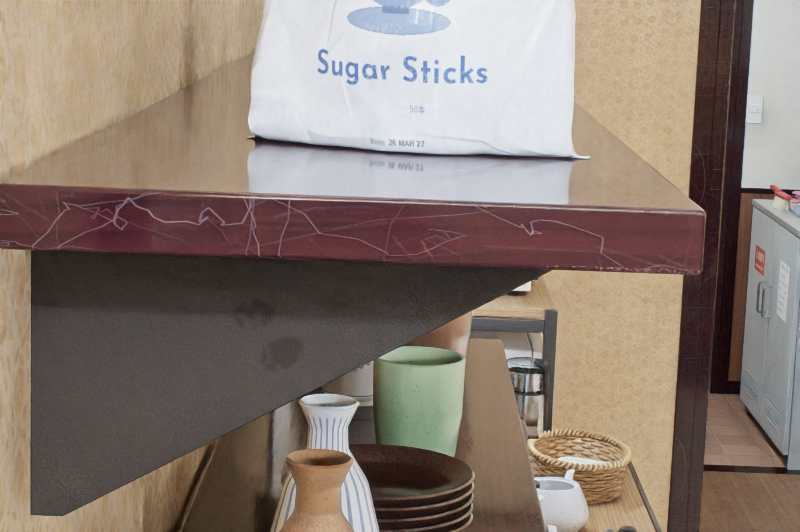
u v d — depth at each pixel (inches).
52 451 25.78
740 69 298.97
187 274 25.34
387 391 49.51
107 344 25.51
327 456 33.40
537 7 27.73
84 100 30.56
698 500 168.01
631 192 24.58
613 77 161.85
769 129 301.06
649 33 161.18
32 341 25.52
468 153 28.49
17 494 26.35
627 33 161.19
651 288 165.03
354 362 25.53
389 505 41.48
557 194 24.05
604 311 165.41
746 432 282.71
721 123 162.15
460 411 50.14
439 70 27.81
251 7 61.27
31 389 25.64
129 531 37.62
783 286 265.50
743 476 257.62
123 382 25.60
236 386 25.60
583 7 160.84
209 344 25.50
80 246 23.13
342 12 28.25
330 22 28.45
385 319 25.42
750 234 304.03
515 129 28.26
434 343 60.63
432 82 27.88
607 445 132.22
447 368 49.29
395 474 44.87
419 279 25.32
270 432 53.77
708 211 163.49
